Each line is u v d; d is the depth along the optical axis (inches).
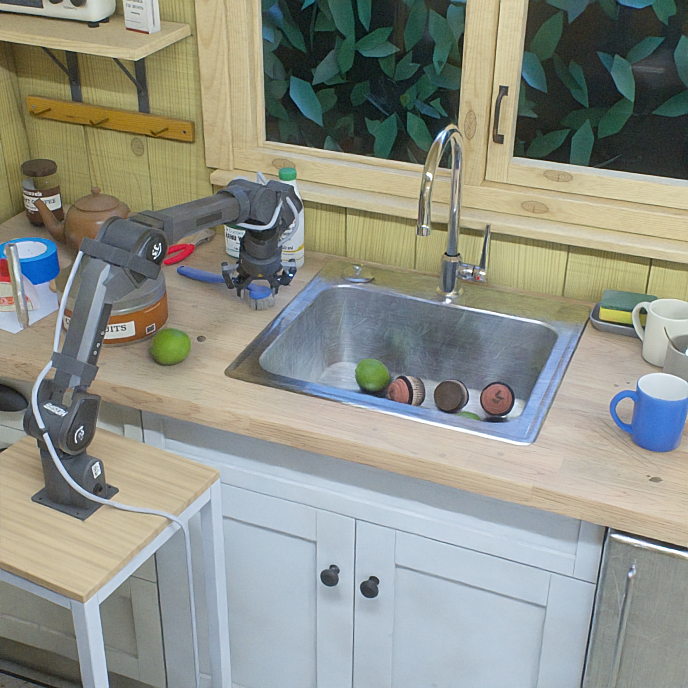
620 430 66.95
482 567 68.53
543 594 67.69
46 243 84.24
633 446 65.52
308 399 69.47
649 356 73.50
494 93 77.90
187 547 62.92
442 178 81.90
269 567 76.35
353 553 72.20
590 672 67.17
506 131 78.89
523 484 62.29
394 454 64.82
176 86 86.15
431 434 66.28
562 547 65.78
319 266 86.08
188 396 69.61
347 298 83.58
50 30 80.51
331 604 75.29
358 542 71.55
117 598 84.31
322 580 72.72
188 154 88.75
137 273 61.14
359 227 85.93
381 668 76.41
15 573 59.28
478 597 70.27
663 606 62.66
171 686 86.44
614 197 78.23
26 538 60.94
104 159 92.18
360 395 69.77
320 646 77.74
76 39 78.68
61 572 58.60
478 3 74.34
